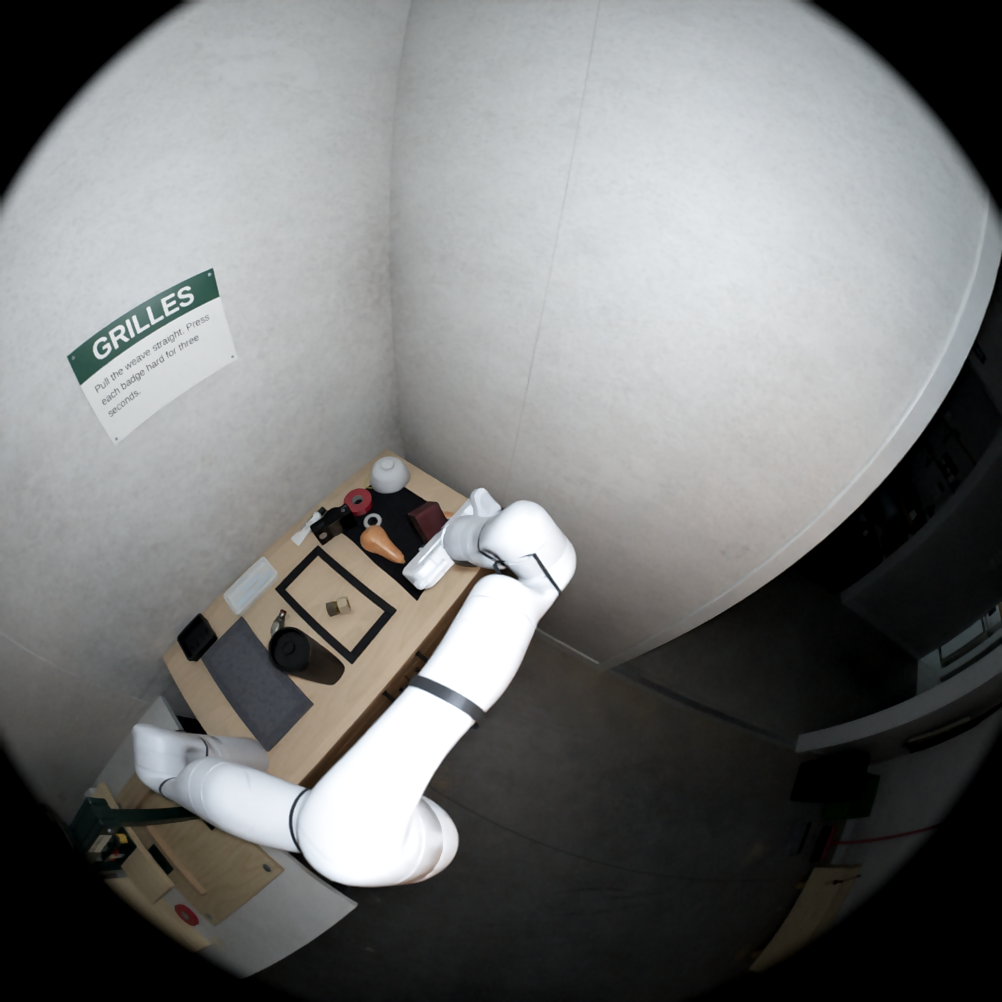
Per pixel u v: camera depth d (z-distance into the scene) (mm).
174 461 406
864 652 1279
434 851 117
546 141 328
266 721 428
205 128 142
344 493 866
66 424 180
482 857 721
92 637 247
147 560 390
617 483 685
